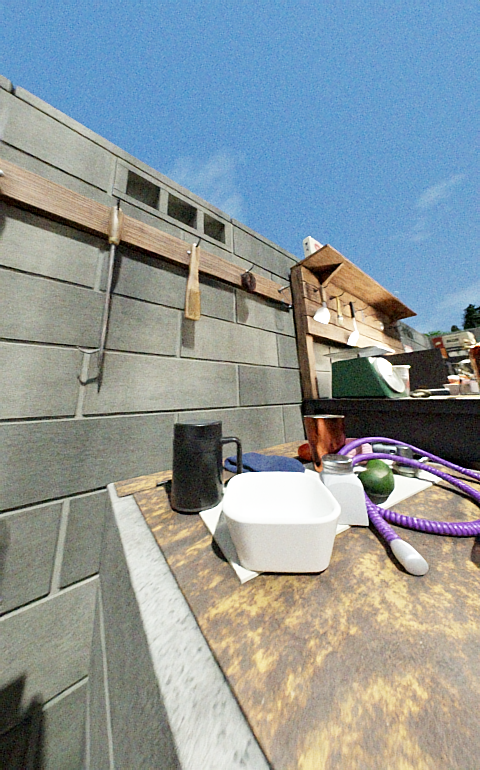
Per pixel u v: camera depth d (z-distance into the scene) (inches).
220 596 6.57
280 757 3.61
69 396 16.17
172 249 23.67
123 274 20.64
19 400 14.50
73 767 12.61
